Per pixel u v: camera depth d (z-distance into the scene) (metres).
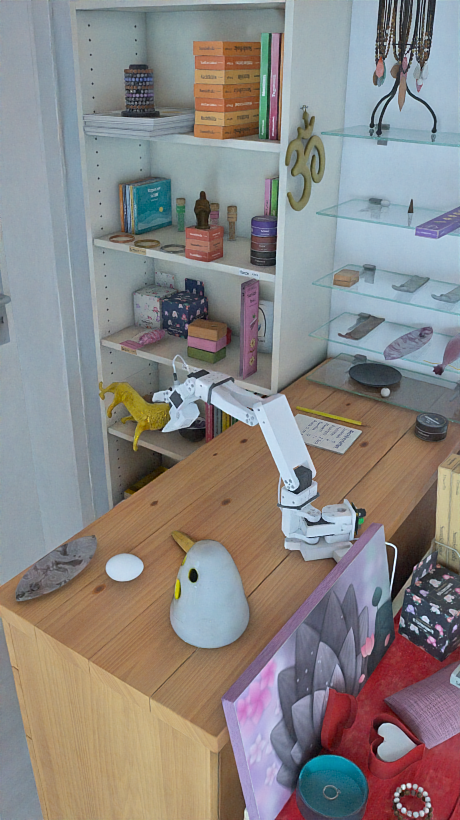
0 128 1.914
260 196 1.769
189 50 1.726
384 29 1.384
